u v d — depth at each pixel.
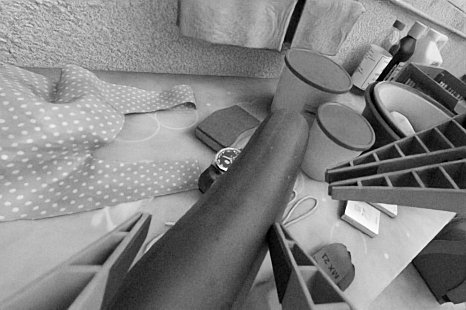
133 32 0.376
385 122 0.434
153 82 0.418
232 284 0.078
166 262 0.073
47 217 0.226
